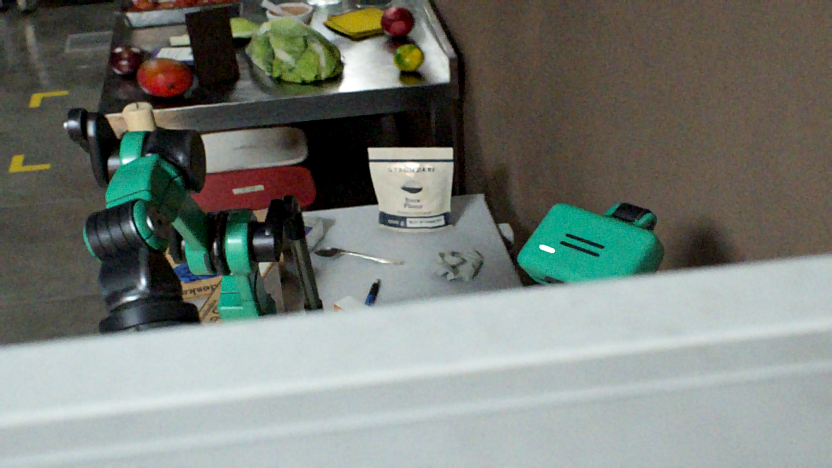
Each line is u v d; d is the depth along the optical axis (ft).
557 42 5.139
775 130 2.992
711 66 3.366
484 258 5.811
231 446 0.768
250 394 0.814
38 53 15.806
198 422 0.791
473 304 0.891
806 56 2.756
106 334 2.233
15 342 9.894
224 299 3.434
